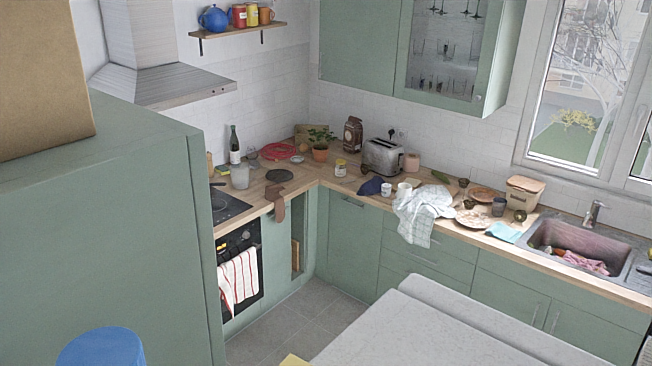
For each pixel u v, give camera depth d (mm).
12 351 341
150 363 448
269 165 3301
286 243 3152
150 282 418
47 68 348
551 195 2829
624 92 2430
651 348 400
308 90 3750
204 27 2734
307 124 3702
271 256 3069
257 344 3080
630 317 2209
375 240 3064
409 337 638
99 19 2367
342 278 3394
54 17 341
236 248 2719
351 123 3413
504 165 2950
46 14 337
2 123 336
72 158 353
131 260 395
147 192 387
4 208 307
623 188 2564
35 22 333
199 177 426
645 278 2280
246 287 2792
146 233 399
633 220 2593
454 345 627
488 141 2963
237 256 2678
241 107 3263
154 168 385
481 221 2689
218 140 3196
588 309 2323
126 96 2194
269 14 3035
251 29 2919
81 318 376
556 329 2468
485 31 2426
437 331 648
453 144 3122
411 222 2733
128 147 372
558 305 2416
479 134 2984
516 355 613
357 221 3108
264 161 3357
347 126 3435
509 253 2446
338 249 3316
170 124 424
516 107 2783
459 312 689
